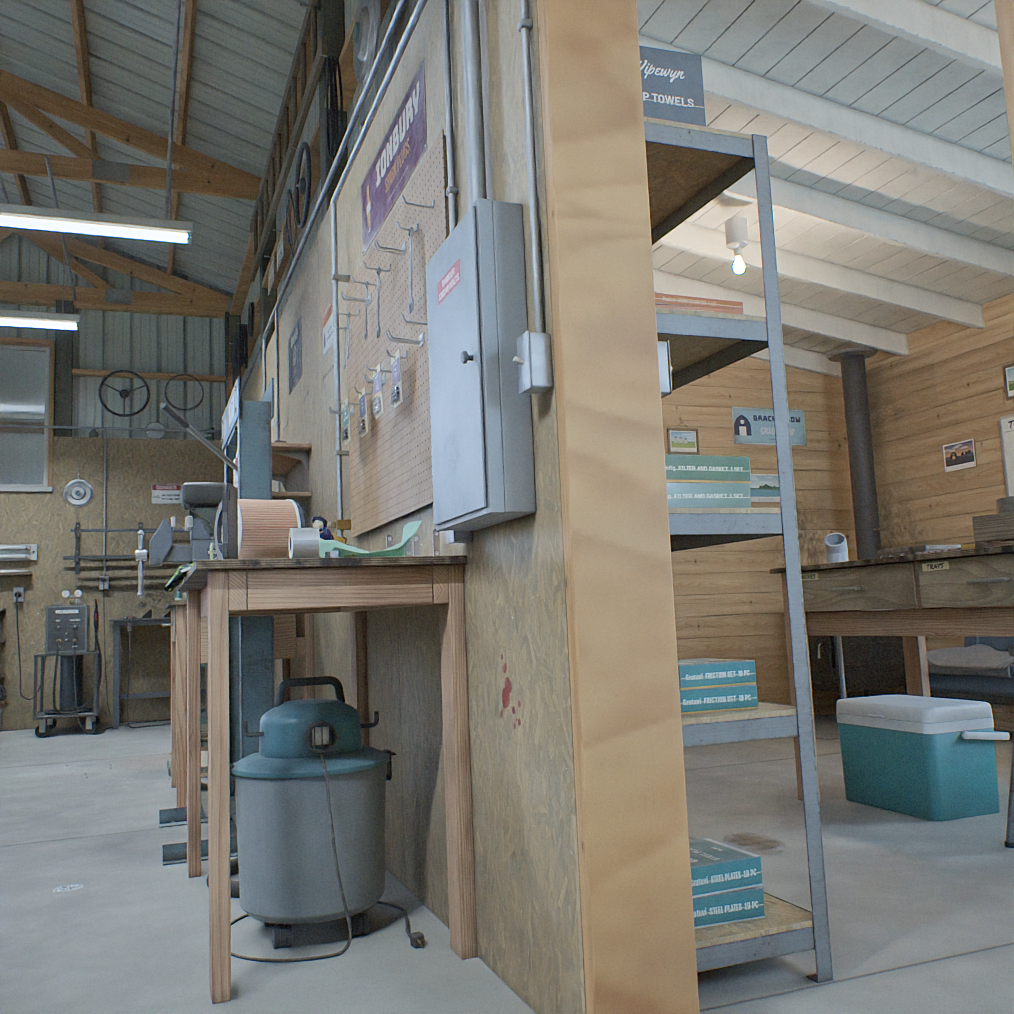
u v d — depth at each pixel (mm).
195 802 2967
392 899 2620
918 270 5372
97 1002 1977
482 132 2080
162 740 6646
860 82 3782
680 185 2355
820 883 1949
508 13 1988
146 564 8310
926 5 3318
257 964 2160
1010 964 1974
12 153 6030
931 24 3314
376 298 3007
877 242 5089
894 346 6264
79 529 7970
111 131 6263
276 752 2340
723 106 4023
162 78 5857
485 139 2118
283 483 5012
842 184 4546
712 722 1913
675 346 2252
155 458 8448
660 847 1670
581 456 1713
